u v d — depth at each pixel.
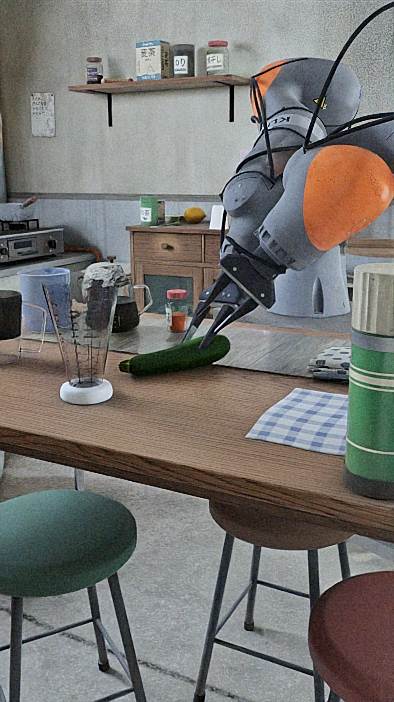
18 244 3.024
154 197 2.808
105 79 3.042
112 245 3.417
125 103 3.197
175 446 0.839
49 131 3.429
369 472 0.697
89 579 1.060
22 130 3.507
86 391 0.987
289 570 1.797
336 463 0.788
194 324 1.187
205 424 0.910
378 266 0.687
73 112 3.340
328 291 1.840
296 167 1.012
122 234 3.375
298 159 1.028
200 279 2.753
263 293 1.077
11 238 2.987
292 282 1.849
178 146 3.123
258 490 0.748
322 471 0.767
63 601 1.674
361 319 0.670
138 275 2.886
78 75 3.279
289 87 1.380
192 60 2.881
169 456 0.810
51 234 3.224
